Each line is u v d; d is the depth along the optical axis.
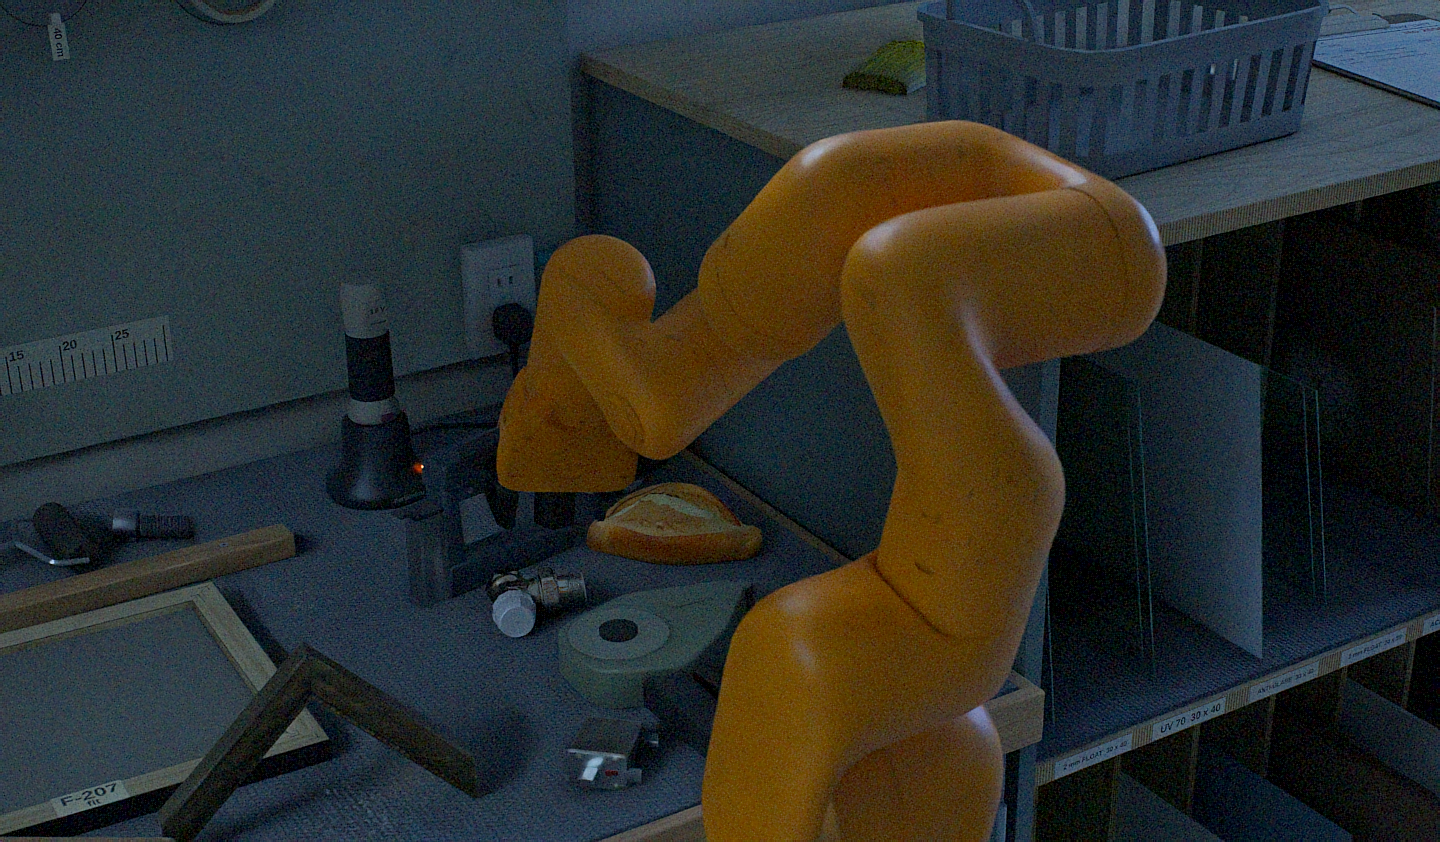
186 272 1.928
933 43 1.740
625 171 2.072
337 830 1.475
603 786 1.519
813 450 1.884
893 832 1.121
